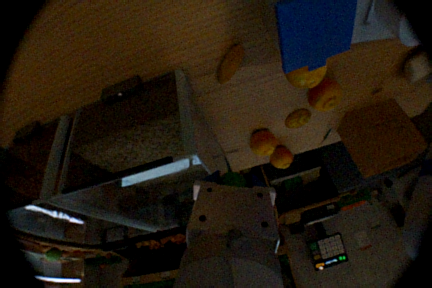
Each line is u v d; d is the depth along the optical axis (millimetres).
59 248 1689
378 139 539
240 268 110
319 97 426
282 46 238
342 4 201
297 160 2763
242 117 522
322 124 637
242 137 605
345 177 1967
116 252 2246
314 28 223
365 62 436
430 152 240
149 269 2487
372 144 537
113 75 344
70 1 228
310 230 2306
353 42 366
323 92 419
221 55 358
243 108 493
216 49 345
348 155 2068
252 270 110
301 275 2094
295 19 210
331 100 418
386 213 2162
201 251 126
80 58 301
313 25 220
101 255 2378
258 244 131
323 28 225
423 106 685
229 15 299
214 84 411
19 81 297
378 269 1902
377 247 2018
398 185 2010
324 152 2152
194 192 239
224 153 666
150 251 2403
